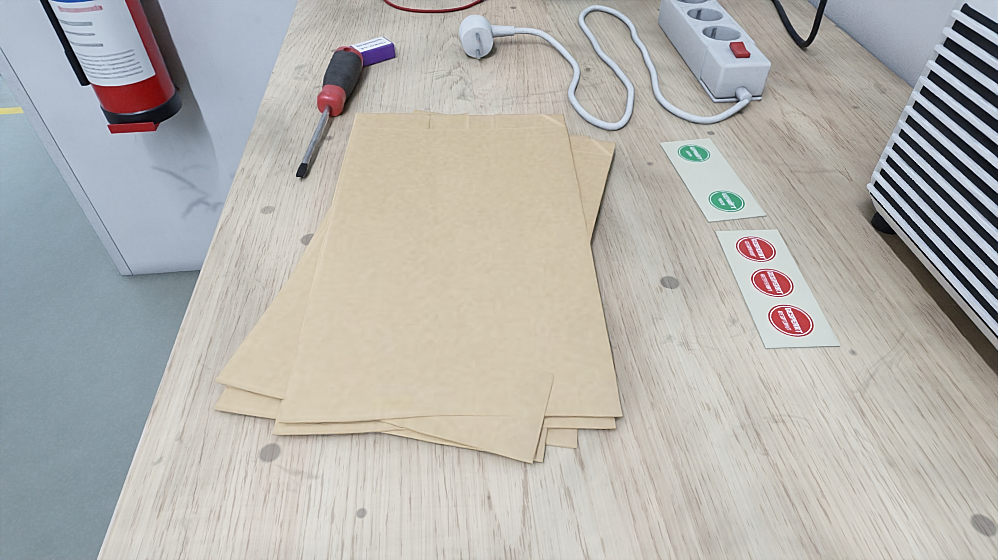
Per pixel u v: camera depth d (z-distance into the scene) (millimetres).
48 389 1488
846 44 746
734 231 496
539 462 353
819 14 675
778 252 478
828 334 418
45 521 1255
